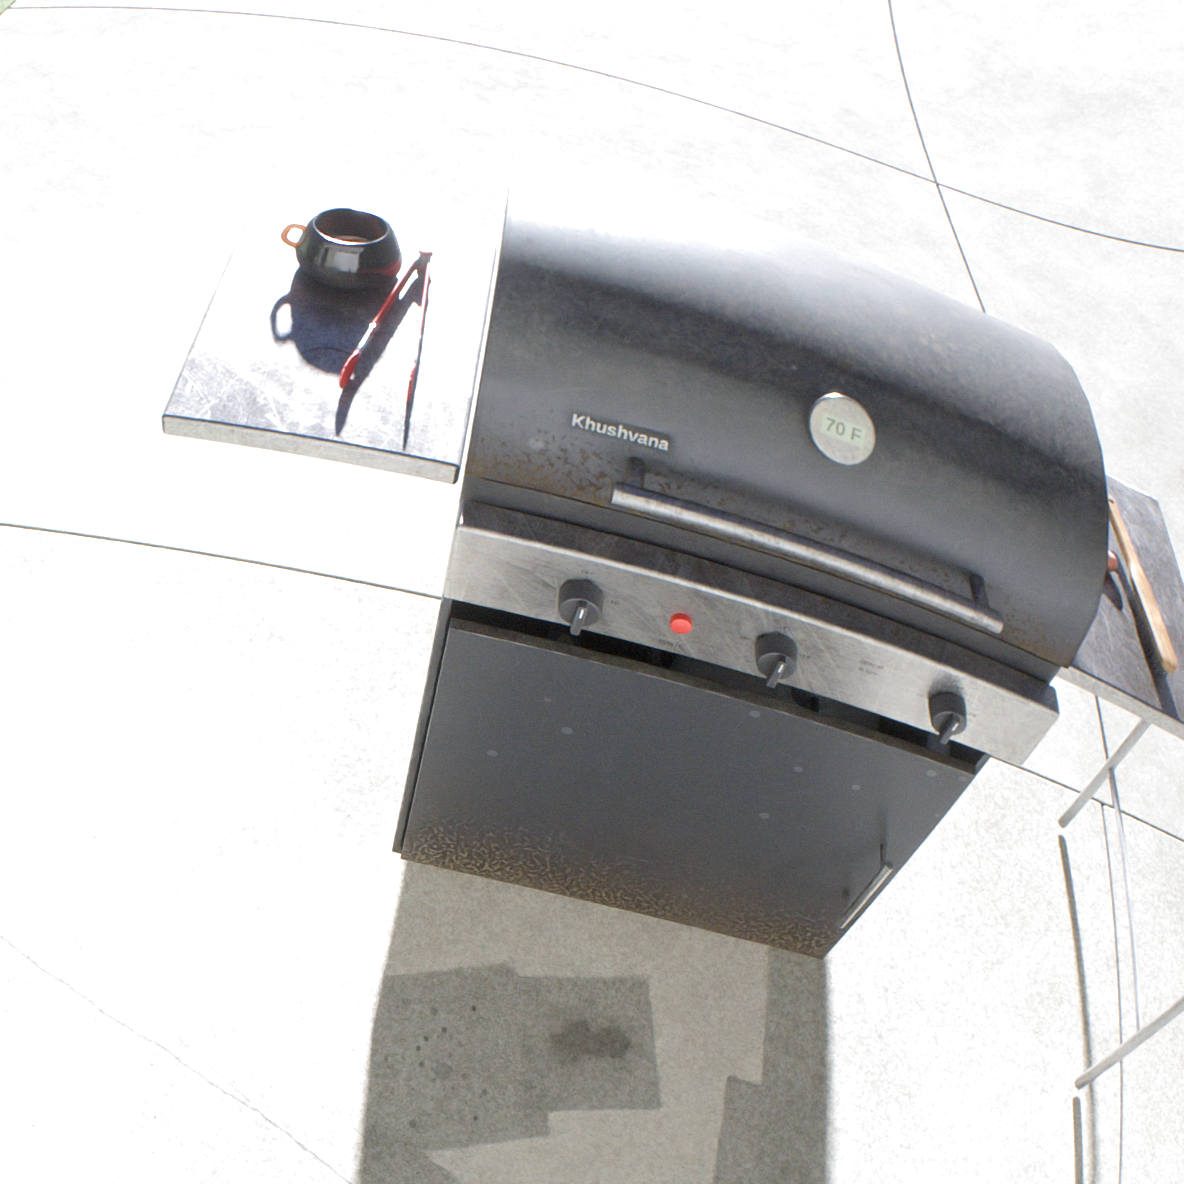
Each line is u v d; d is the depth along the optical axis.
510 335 1.020
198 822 1.987
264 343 1.239
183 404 1.206
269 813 1.990
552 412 1.049
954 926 1.904
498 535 1.150
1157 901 1.917
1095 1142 1.762
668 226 1.017
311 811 1.990
